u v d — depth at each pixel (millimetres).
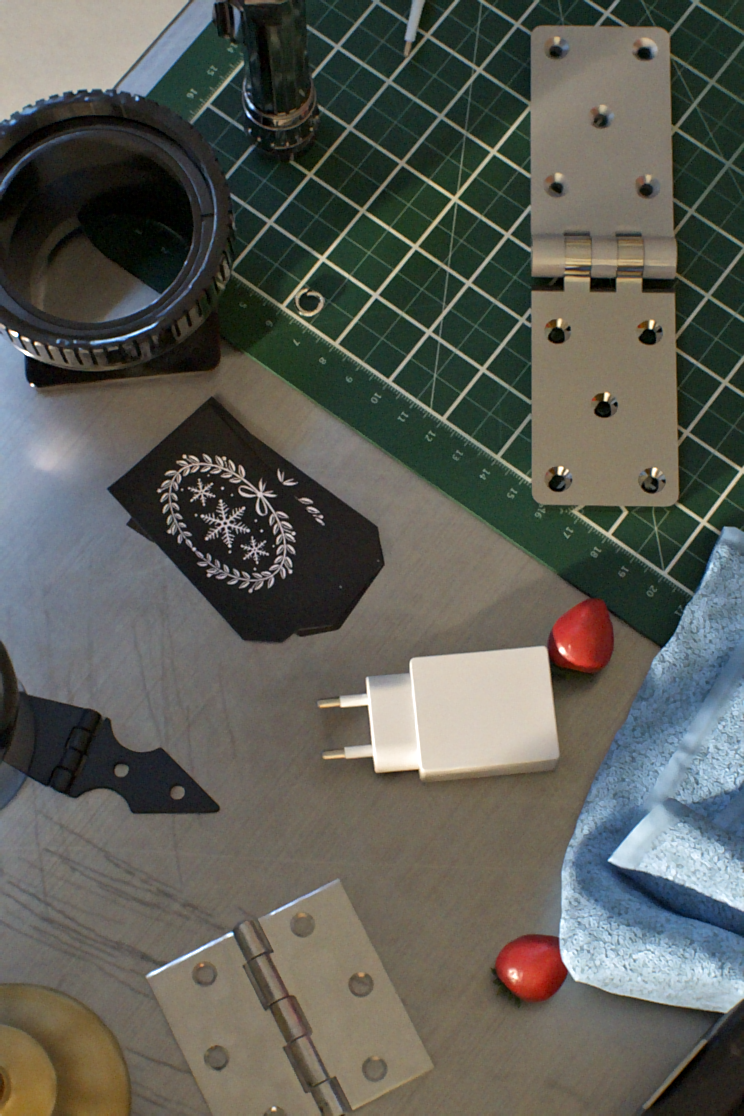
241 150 936
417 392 907
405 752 851
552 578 889
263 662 879
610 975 797
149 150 861
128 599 886
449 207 929
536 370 902
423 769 847
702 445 901
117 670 878
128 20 1943
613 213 921
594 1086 836
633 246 907
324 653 880
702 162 935
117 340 834
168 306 836
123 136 863
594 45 942
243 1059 836
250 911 853
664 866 807
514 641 882
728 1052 767
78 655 880
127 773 866
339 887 854
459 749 849
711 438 902
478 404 906
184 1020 840
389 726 853
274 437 904
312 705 875
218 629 883
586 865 831
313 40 950
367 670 878
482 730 851
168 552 890
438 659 859
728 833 800
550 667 879
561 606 886
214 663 879
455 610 885
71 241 928
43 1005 832
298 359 911
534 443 894
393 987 843
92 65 1931
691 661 867
